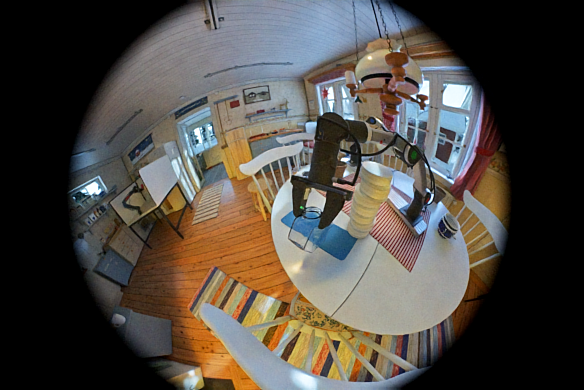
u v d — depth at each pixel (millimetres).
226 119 2075
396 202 450
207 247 1268
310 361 71
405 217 361
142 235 1161
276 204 632
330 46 551
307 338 418
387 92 211
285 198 662
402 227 361
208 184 2921
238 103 1918
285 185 768
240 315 605
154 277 660
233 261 1115
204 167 4046
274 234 481
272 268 1039
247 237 1386
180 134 1740
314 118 2602
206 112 2553
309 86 2039
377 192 254
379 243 350
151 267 776
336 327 271
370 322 135
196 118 2608
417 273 179
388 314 129
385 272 251
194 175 2478
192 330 321
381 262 287
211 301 674
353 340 305
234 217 1706
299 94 2287
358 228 369
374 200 271
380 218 440
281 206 615
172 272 845
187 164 2159
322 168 229
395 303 146
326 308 220
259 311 659
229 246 1287
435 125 389
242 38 329
